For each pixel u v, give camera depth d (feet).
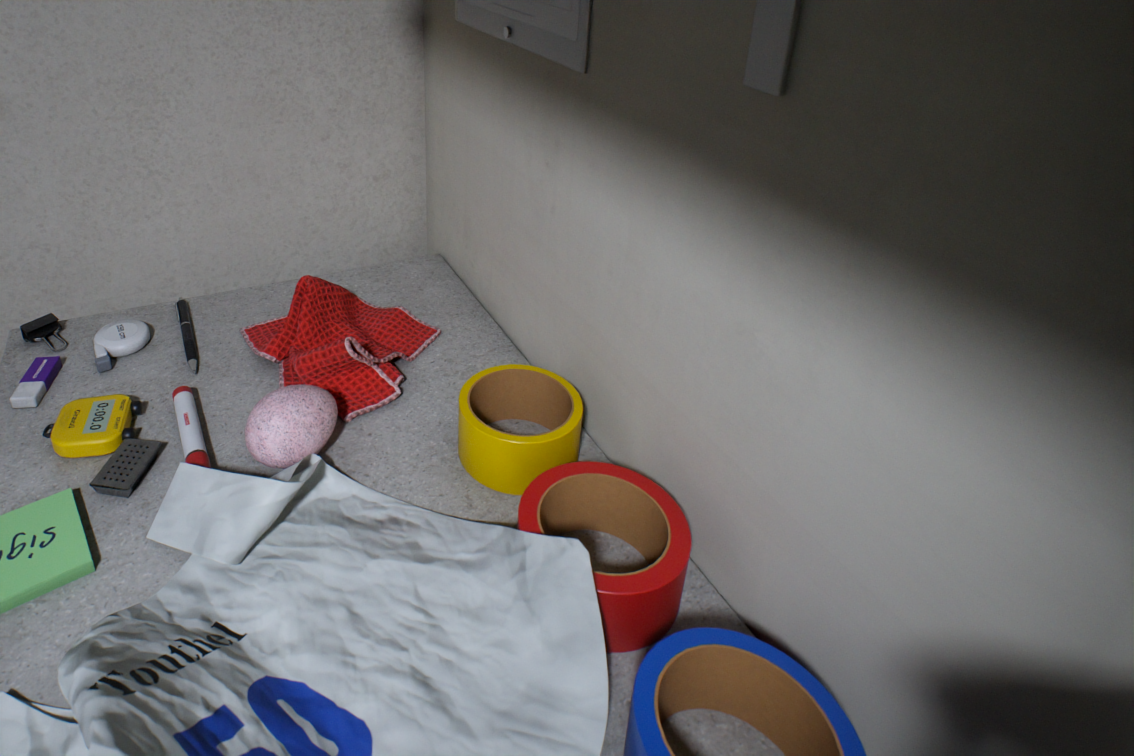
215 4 2.422
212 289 2.823
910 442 1.033
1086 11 0.764
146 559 1.603
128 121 2.481
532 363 2.225
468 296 2.579
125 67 2.411
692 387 1.490
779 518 1.307
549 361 2.110
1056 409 0.849
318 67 2.614
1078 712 0.889
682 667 1.225
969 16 0.870
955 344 0.948
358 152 2.791
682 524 1.449
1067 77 0.788
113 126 2.472
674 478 1.600
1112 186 0.766
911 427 1.027
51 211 2.517
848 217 1.072
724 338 1.374
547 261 2.026
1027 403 0.877
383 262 3.016
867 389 1.087
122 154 2.518
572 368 1.981
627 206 1.614
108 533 1.670
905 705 1.116
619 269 1.684
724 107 1.281
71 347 2.354
